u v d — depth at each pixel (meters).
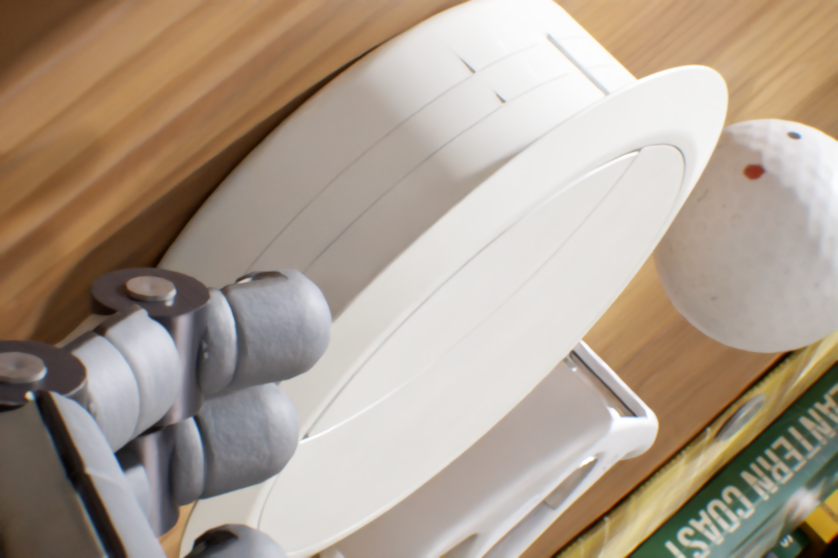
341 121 0.244
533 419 0.386
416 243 0.231
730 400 0.661
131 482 0.208
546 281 0.272
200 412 0.218
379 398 0.257
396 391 0.260
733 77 0.378
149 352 0.196
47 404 0.178
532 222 0.248
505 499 0.374
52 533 0.162
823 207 0.370
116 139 0.220
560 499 0.419
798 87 0.418
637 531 0.722
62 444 0.172
